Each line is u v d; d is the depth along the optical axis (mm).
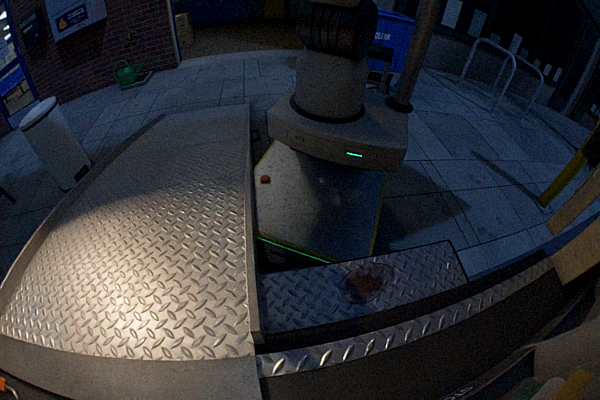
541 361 221
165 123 1407
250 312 312
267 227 776
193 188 667
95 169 772
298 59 506
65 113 1824
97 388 222
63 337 258
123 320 316
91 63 1806
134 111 1710
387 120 587
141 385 245
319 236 769
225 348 302
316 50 478
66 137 982
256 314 310
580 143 2782
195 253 455
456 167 1489
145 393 239
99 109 1787
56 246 442
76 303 322
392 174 1376
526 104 3022
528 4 1630
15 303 270
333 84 490
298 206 833
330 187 895
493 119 2143
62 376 211
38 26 962
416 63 514
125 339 289
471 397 229
